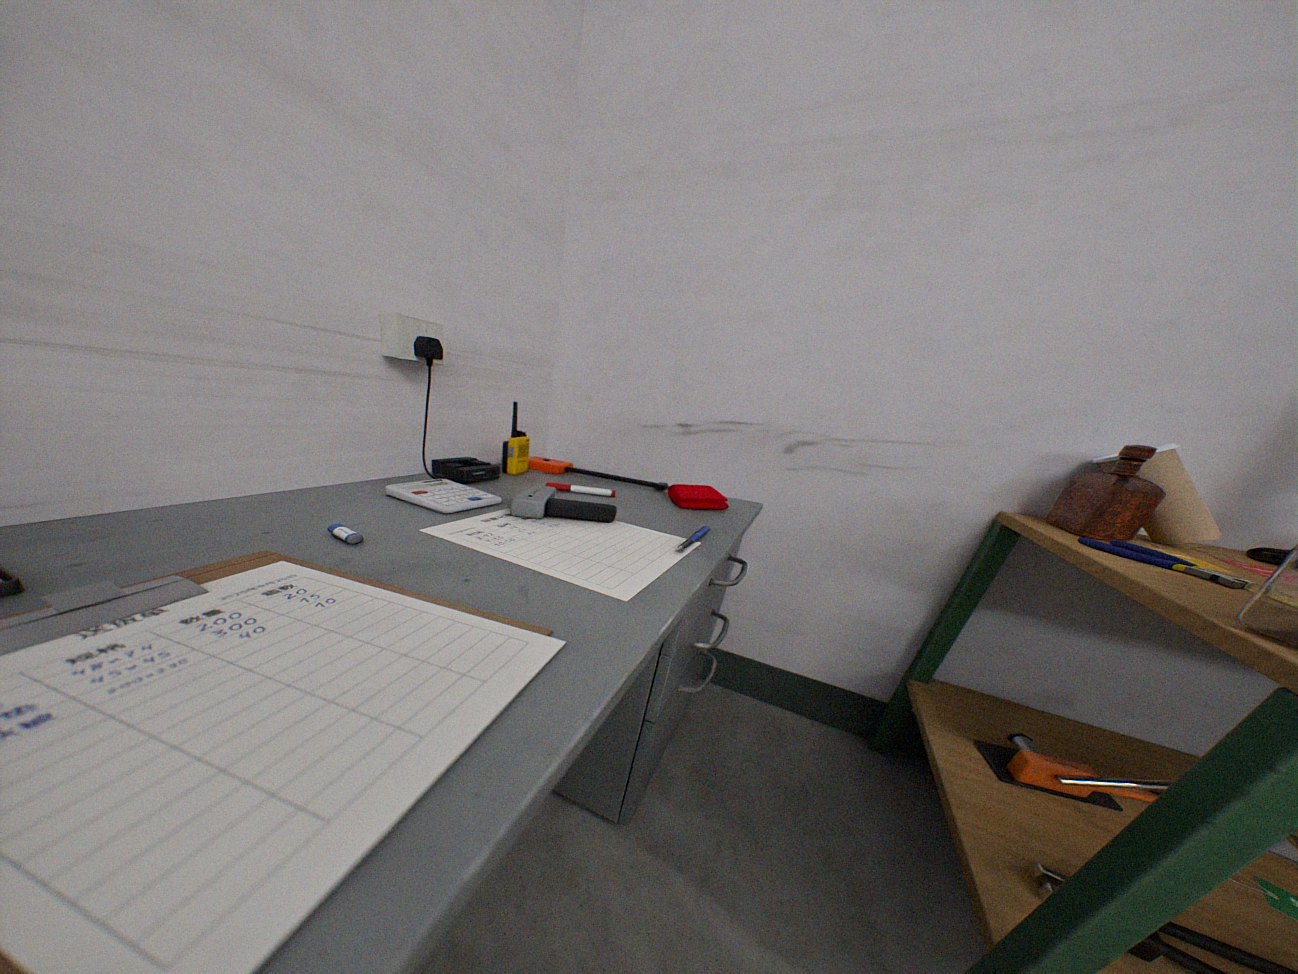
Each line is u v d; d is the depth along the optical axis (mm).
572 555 459
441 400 753
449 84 594
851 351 755
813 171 697
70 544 356
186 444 469
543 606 345
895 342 725
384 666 249
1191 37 510
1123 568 449
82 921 126
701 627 728
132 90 364
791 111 684
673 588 407
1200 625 337
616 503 709
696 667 888
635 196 820
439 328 661
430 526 498
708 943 573
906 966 573
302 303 522
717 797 790
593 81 787
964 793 599
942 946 600
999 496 733
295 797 169
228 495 518
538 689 249
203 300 444
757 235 758
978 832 542
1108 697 762
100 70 347
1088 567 480
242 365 490
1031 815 576
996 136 601
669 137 765
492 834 166
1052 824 566
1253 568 516
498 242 754
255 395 510
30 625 242
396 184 574
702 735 935
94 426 405
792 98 679
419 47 547
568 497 712
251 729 197
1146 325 599
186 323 438
